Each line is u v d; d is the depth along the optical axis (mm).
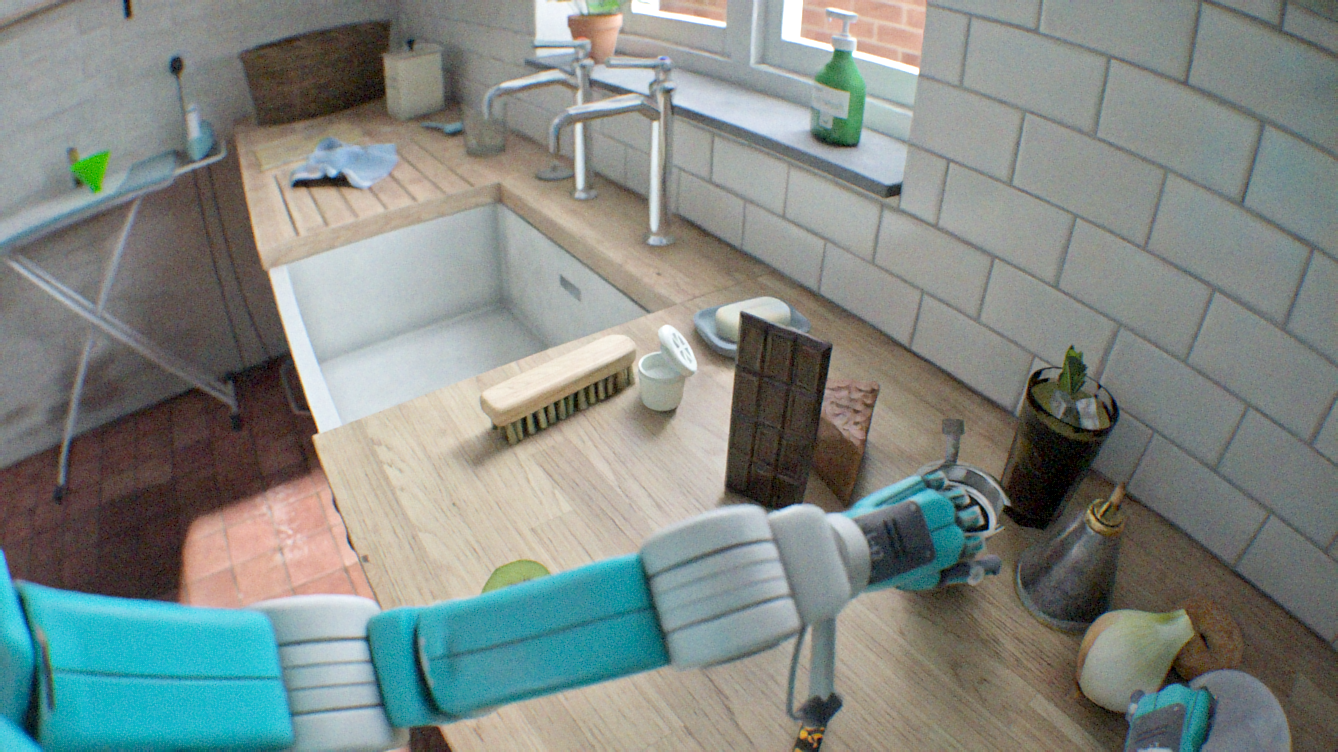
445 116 1621
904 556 316
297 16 1791
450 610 284
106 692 160
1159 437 539
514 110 1459
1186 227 462
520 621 275
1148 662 354
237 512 1673
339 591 1504
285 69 1577
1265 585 453
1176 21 401
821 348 470
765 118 902
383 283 1160
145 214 1752
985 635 463
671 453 631
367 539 524
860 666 447
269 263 1005
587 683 264
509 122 1500
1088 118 509
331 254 1072
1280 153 365
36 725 129
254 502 1713
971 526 351
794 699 426
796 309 813
